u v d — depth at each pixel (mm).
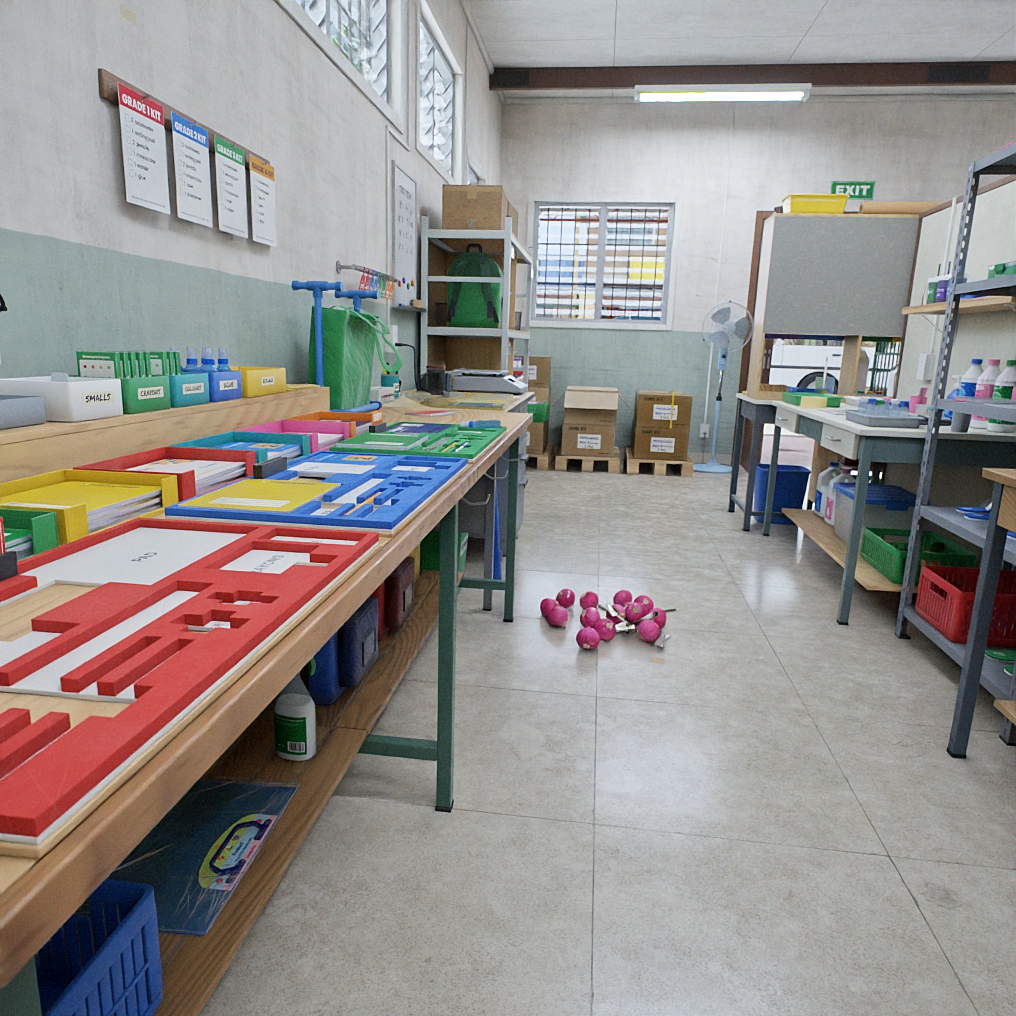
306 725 1476
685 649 2539
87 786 372
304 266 2381
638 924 1321
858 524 2727
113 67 1425
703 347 6492
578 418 6019
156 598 638
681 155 6186
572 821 1603
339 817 1590
